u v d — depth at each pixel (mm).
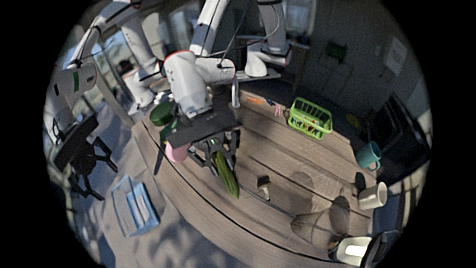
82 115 1284
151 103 533
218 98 537
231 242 187
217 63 248
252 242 185
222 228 212
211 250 555
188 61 188
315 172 286
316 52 1338
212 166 269
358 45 713
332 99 1688
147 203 765
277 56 452
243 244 182
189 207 245
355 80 1132
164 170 312
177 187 280
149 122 463
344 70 1188
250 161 330
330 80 1504
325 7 636
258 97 528
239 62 1924
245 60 2292
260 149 353
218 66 241
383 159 455
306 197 244
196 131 171
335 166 286
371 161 206
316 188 255
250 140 377
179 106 156
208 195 269
